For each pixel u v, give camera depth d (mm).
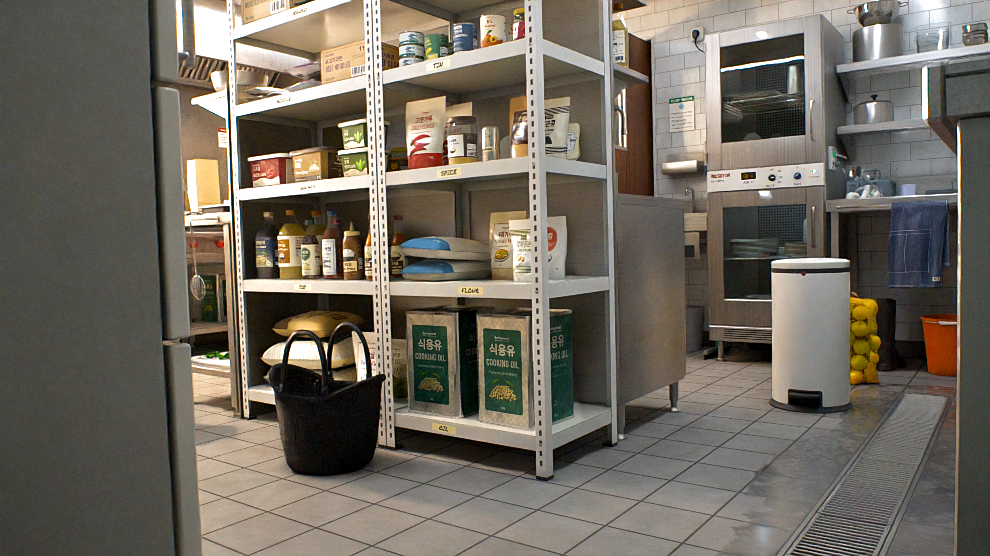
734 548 1620
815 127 3685
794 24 3715
